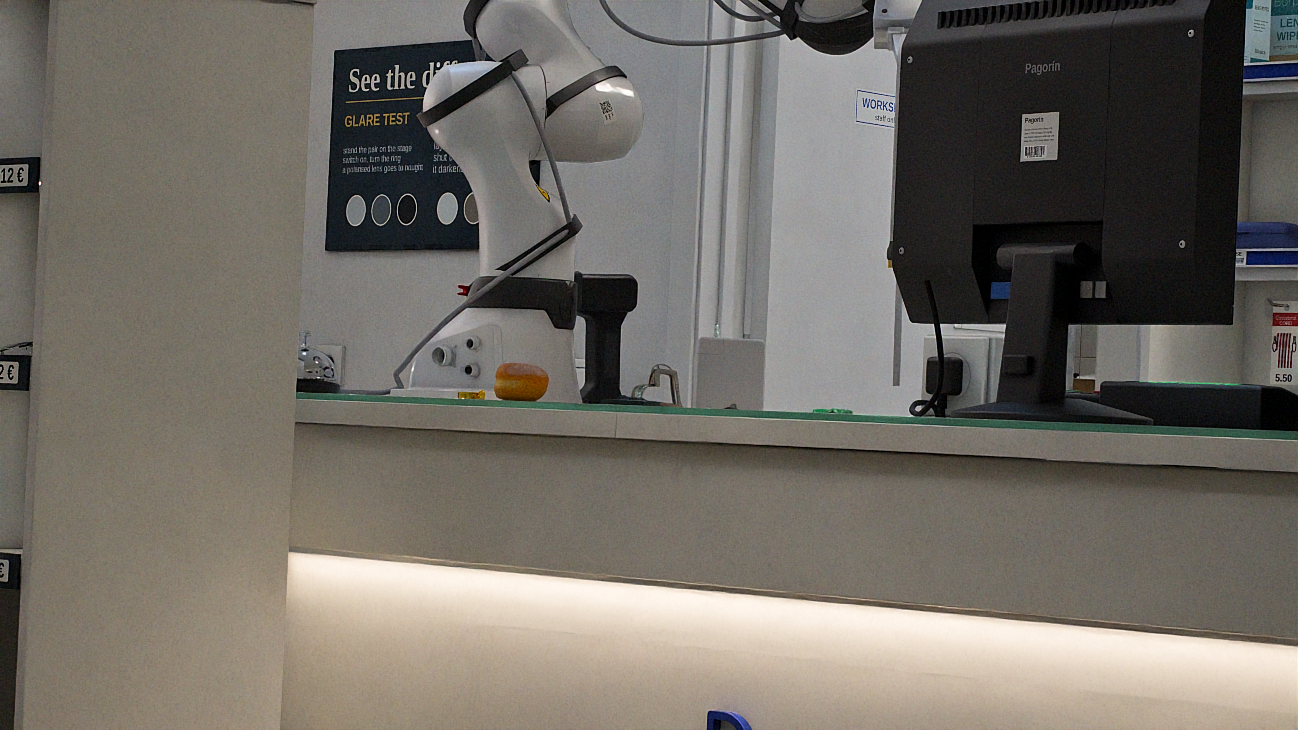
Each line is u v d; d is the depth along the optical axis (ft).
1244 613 9.024
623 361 20.335
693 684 10.750
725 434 10.316
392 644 11.826
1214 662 9.303
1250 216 17.039
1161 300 9.760
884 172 20.923
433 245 21.599
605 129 12.230
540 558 11.033
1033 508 9.560
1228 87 9.663
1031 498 9.567
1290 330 16.644
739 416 10.300
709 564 10.475
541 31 12.363
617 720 10.993
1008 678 9.825
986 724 9.876
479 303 12.183
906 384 21.140
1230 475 9.078
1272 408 10.650
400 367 12.193
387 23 22.092
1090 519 9.412
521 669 11.338
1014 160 10.215
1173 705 9.396
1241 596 9.033
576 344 20.641
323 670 12.094
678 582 10.688
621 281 13.041
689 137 19.964
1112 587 9.345
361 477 11.713
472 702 11.508
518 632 11.357
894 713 10.134
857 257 20.733
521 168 12.126
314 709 12.120
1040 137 10.124
